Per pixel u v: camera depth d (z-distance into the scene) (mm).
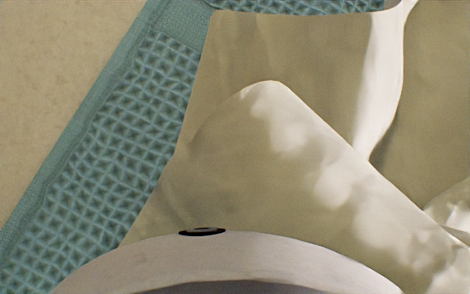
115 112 392
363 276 159
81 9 406
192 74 399
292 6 411
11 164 386
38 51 400
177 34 403
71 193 382
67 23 404
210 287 112
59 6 406
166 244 160
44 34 402
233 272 117
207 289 112
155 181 386
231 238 162
